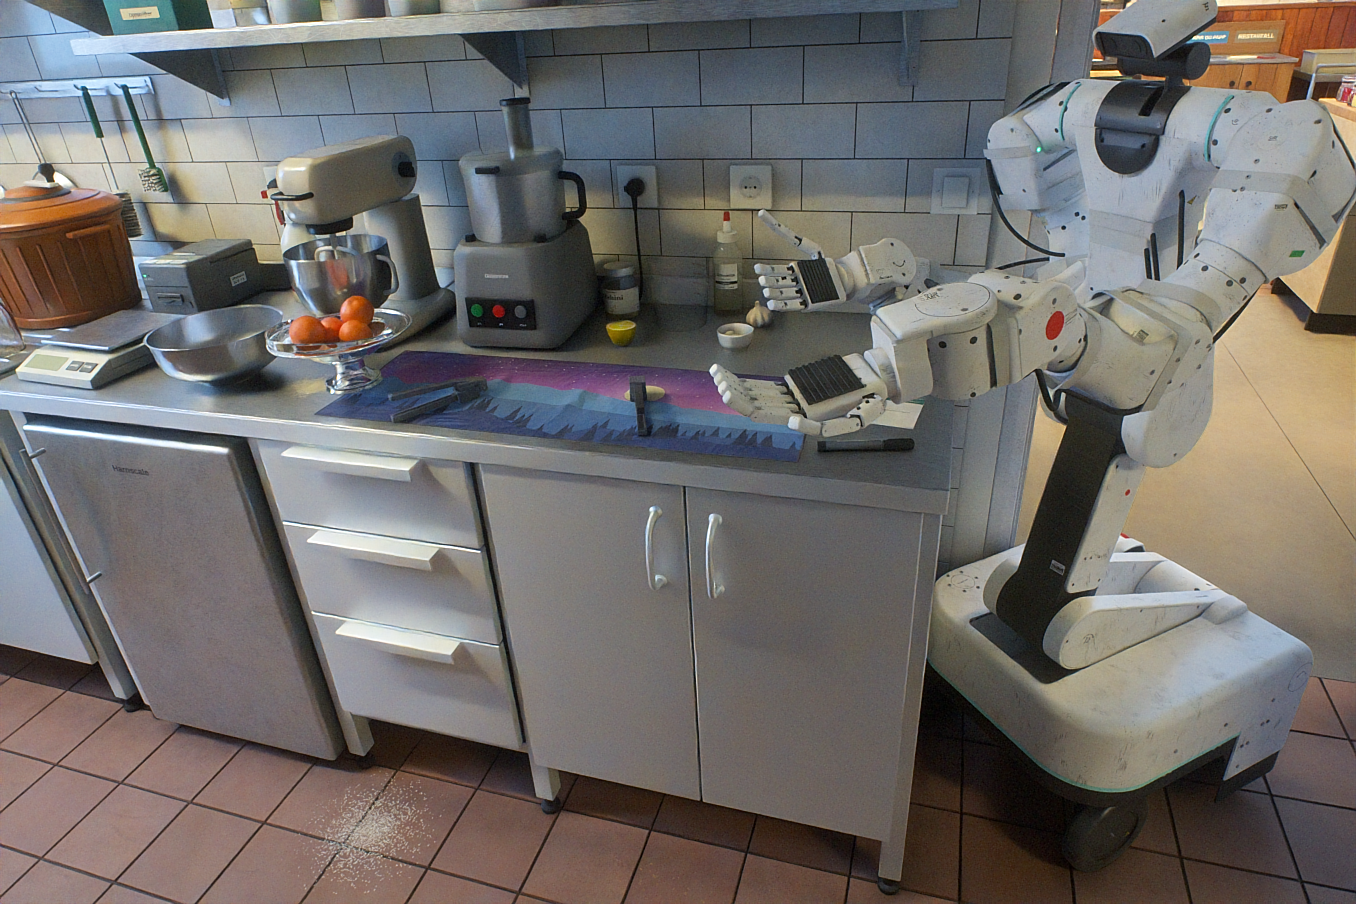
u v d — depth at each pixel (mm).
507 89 1762
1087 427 1436
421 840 1740
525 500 1366
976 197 1589
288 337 1519
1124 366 975
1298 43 5685
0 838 1796
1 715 2124
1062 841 1559
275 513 1596
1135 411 1020
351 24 1502
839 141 1616
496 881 1649
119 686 2066
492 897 1620
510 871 1667
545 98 1747
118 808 1850
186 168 2098
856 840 1686
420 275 1865
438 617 1561
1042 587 1537
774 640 1346
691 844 1699
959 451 1836
